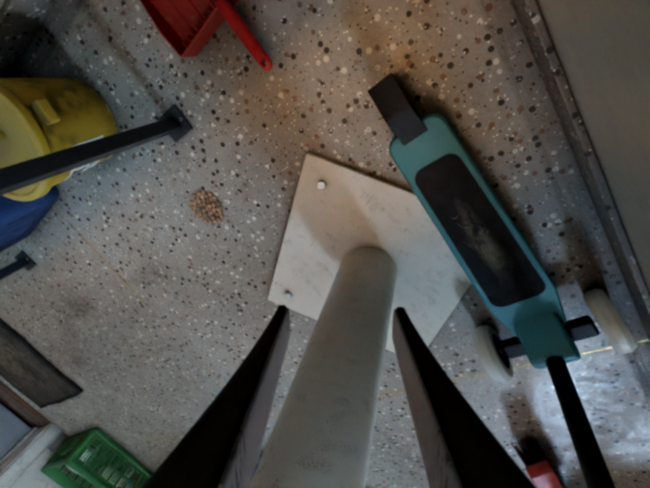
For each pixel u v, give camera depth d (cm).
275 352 11.5
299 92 64.8
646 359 72.7
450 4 52.7
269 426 123.4
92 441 158.5
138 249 96.8
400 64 58.3
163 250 94.4
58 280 113.9
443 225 62.3
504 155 60.9
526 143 59.1
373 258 71.7
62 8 68.9
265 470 37.8
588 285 68.2
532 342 65.9
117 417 152.1
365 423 43.8
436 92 58.9
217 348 109.3
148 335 115.7
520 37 52.4
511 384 85.4
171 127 71.3
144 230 92.6
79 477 175.7
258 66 64.4
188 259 93.6
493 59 54.6
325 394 44.1
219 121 71.8
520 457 90.1
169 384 127.3
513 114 57.5
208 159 76.9
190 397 127.9
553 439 90.6
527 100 56.0
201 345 110.7
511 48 53.3
